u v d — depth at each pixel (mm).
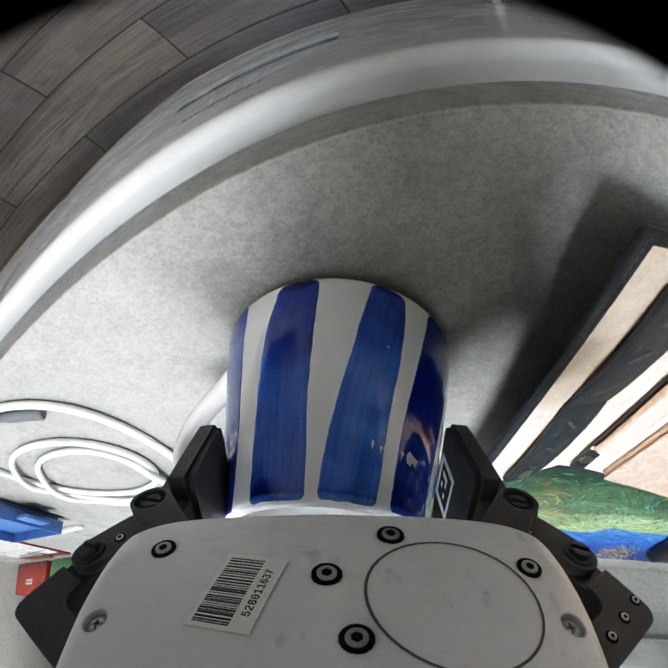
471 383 171
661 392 116
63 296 115
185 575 69
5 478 326
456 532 75
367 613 59
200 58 189
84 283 109
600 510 290
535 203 63
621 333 83
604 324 79
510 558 69
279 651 55
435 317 130
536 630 57
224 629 58
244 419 130
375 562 67
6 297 174
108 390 196
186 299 128
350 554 70
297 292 114
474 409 195
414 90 56
